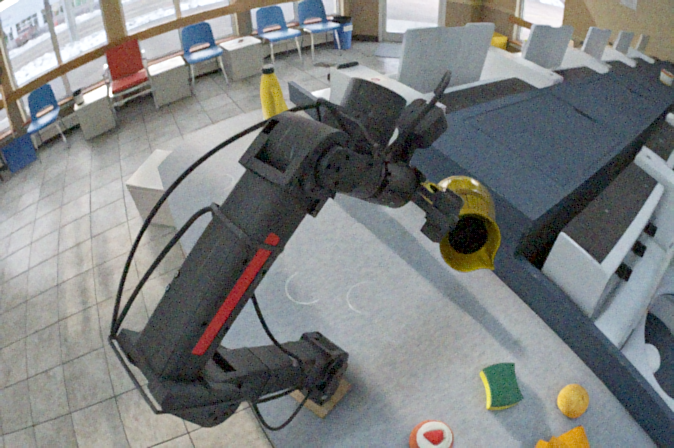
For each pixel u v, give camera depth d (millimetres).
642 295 701
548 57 1481
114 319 286
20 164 3135
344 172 312
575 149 829
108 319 1766
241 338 721
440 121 382
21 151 3104
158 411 244
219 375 327
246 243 278
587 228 642
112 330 284
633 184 749
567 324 642
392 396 622
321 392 557
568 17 3280
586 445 478
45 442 1153
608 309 691
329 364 530
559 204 692
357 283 817
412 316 748
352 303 779
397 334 719
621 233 625
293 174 278
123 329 286
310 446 556
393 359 678
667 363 796
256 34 4321
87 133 3327
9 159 3032
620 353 532
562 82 1198
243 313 766
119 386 1476
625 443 453
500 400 566
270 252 303
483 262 498
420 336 712
